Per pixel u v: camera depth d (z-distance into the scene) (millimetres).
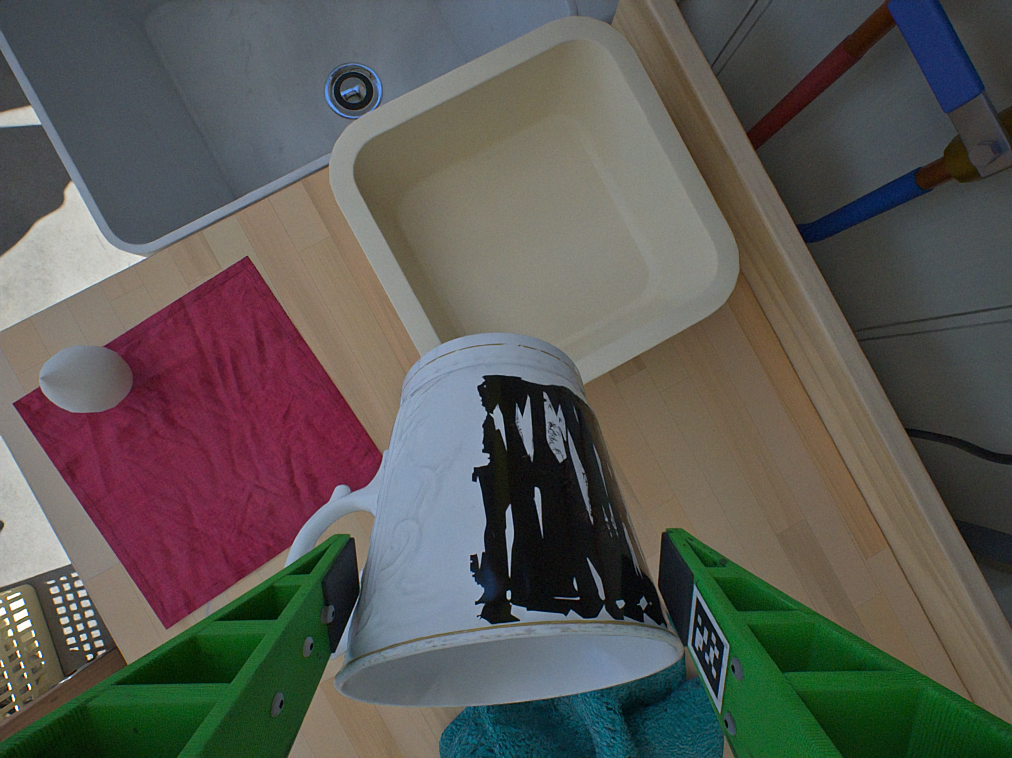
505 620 83
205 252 356
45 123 390
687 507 371
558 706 349
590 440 128
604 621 86
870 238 394
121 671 70
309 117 709
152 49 688
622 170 350
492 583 89
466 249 361
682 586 97
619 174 356
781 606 84
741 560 373
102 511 348
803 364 367
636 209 358
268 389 356
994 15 257
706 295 304
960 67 233
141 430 350
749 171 328
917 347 404
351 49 714
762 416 376
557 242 365
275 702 74
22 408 346
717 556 98
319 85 710
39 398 347
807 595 375
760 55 403
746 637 75
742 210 343
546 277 364
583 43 306
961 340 365
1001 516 411
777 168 447
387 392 361
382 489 125
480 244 362
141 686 67
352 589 108
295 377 357
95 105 468
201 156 656
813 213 435
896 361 432
